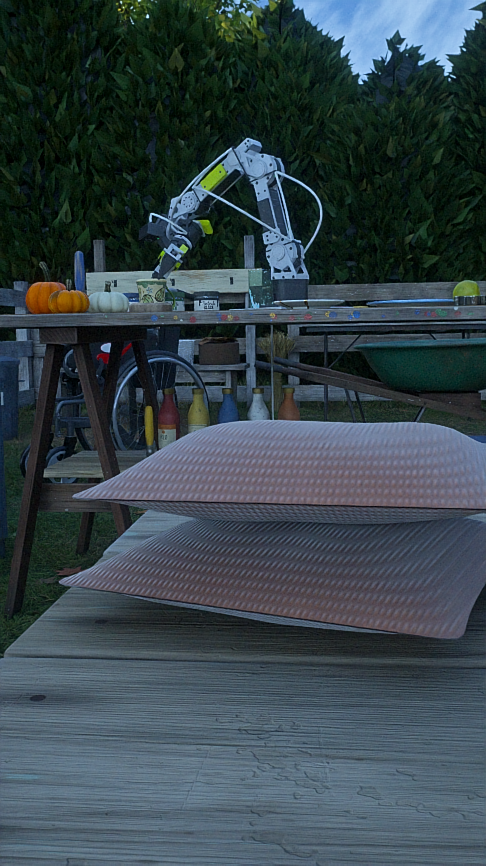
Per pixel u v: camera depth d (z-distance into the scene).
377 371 4.216
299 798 0.199
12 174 8.088
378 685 0.262
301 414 6.963
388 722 0.237
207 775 0.210
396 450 0.295
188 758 0.219
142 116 8.104
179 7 8.489
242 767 0.214
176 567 0.305
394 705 0.247
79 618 0.328
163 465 0.300
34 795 0.202
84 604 0.345
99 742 0.228
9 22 8.336
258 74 8.445
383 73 8.577
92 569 0.319
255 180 2.281
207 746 0.225
